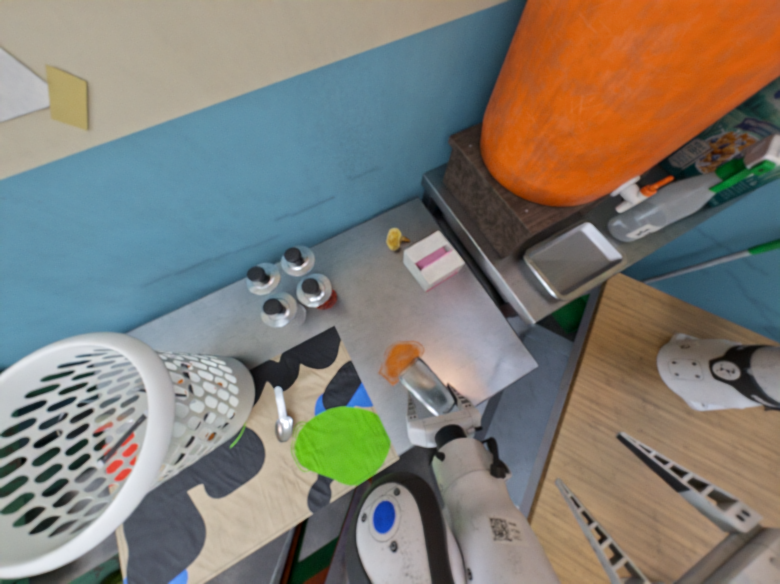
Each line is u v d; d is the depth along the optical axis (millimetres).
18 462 463
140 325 619
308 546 1020
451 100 478
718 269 811
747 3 177
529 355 548
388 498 212
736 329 574
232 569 999
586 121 284
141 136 293
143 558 441
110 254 408
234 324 575
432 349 554
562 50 257
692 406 519
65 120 251
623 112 262
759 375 405
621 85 244
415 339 561
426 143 551
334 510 1058
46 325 472
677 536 455
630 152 301
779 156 332
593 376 544
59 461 339
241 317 580
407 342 559
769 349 412
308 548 1018
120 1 208
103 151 288
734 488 478
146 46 236
